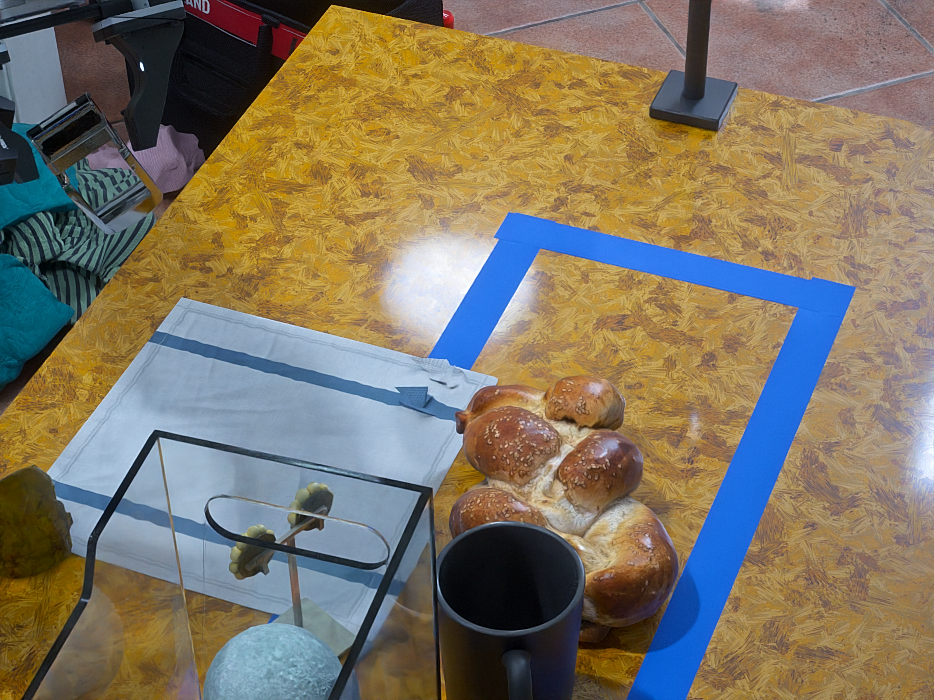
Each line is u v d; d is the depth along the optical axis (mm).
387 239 1613
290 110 1745
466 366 1501
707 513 1388
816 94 3124
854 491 1401
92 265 2635
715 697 1272
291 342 1523
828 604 1327
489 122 1727
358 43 1819
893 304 1545
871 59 3191
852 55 3200
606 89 1760
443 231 1619
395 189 1661
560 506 1321
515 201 1646
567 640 1184
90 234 2683
